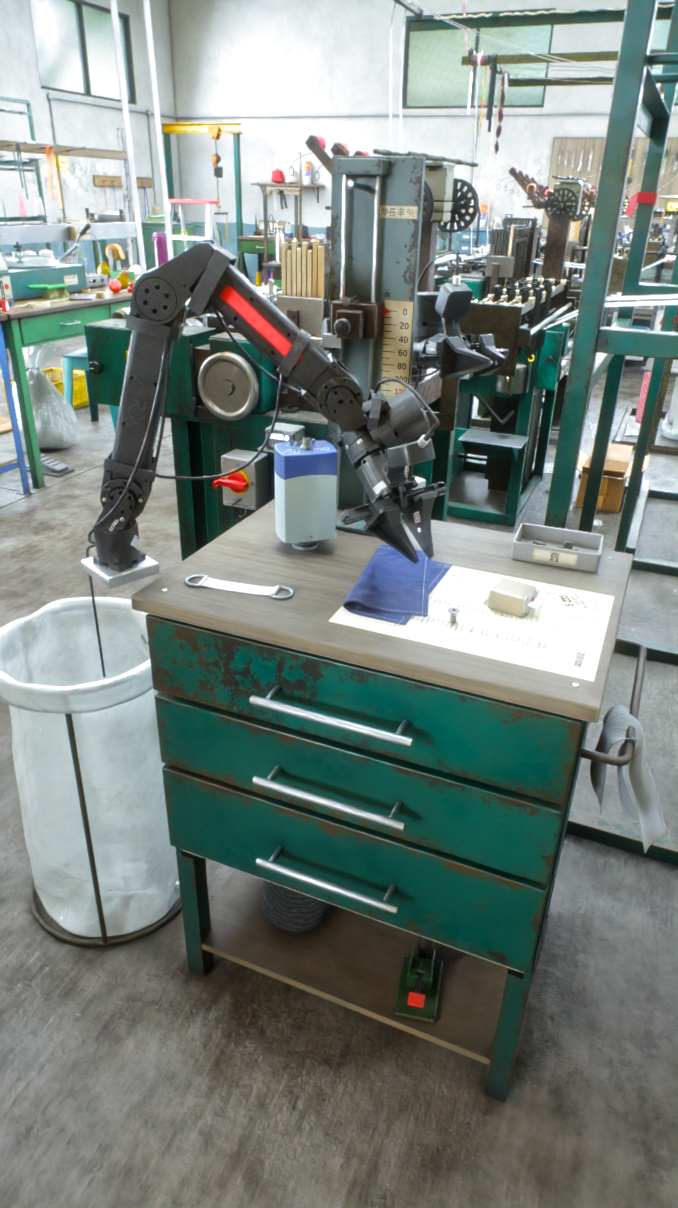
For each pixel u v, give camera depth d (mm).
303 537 1177
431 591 1088
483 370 1202
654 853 1718
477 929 1082
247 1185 1140
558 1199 1134
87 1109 1229
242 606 1039
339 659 963
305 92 9058
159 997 1402
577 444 1408
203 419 1848
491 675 904
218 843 1225
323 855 1141
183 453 2131
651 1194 1143
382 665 941
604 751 1032
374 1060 1310
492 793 970
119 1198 1122
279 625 996
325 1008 1391
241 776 1137
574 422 1393
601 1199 1136
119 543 1069
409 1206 1122
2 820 1783
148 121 9310
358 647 952
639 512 3429
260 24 8934
